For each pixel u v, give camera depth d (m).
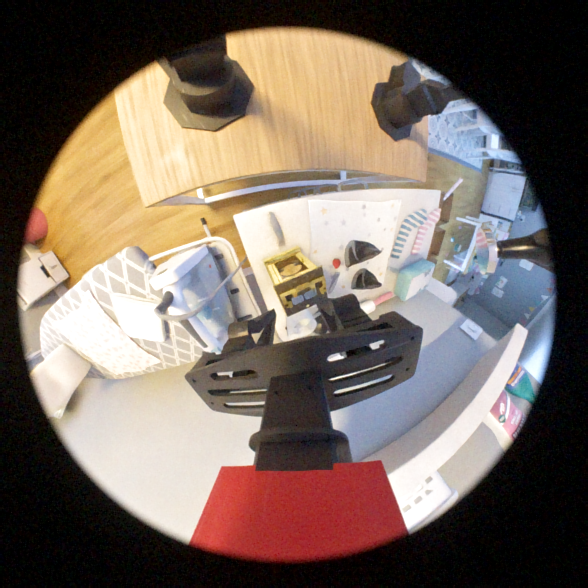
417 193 0.340
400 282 0.527
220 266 0.314
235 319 0.401
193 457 0.272
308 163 0.321
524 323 1.259
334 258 0.394
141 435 0.306
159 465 0.234
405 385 0.340
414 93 0.140
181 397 0.441
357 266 0.440
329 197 0.302
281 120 0.240
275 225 0.303
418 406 0.280
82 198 0.461
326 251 0.381
